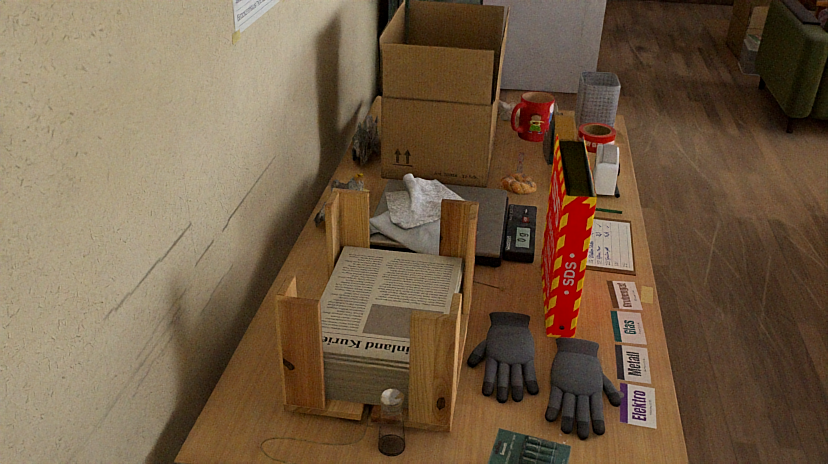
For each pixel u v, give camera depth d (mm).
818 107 4104
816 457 2233
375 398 1276
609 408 1325
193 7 1232
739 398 2437
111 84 1012
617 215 1902
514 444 1249
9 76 811
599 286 1638
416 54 1844
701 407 2399
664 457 1233
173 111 1199
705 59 5316
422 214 1785
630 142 4103
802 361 2597
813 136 4218
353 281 1420
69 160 935
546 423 1292
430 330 1153
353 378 1261
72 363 986
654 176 3763
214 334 1464
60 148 914
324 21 2013
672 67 5159
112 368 1090
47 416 943
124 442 1148
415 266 1466
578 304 1442
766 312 2830
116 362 1099
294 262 1695
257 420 1285
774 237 3289
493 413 1310
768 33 4586
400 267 1462
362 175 2051
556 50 4569
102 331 1052
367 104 2670
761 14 5106
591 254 1739
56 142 905
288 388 1261
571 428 1268
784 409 2399
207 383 1453
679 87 4834
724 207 3508
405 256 1496
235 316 1568
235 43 1422
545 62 4614
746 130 4271
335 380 1270
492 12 2162
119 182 1058
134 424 1174
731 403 2417
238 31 1426
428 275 1441
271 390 1347
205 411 1301
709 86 4859
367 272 1446
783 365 2577
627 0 6644
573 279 1414
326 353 1251
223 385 1356
